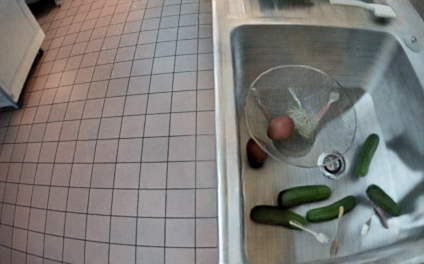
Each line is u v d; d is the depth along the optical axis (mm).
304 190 664
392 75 671
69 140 1595
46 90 1822
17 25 1517
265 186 725
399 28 622
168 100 1656
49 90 1817
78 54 1955
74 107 1711
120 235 1306
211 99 1631
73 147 1569
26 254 1261
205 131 1538
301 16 659
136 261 1239
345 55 722
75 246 1285
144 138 1552
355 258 490
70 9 2315
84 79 1817
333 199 686
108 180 1452
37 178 1491
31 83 1887
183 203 1364
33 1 2203
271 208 652
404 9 627
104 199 1403
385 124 734
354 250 612
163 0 2153
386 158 718
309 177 723
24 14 1577
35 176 1499
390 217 635
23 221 1361
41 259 1248
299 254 631
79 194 1425
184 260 1230
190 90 1675
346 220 654
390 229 619
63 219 1361
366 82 810
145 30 1982
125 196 1403
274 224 676
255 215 649
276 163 752
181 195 1384
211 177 1415
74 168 1503
